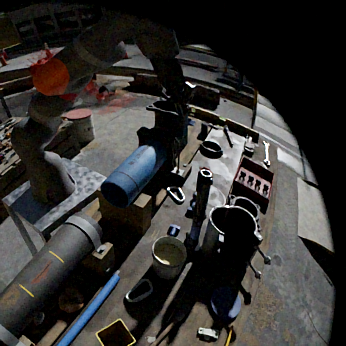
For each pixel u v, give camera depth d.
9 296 0.723
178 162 0.976
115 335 0.795
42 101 0.747
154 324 0.787
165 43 0.302
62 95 0.713
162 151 0.866
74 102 3.492
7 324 0.703
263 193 0.872
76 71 0.517
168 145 0.824
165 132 0.877
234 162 1.041
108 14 0.271
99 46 0.391
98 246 0.832
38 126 0.953
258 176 0.947
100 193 0.933
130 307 0.839
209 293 0.776
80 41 0.414
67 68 0.512
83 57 0.457
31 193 1.361
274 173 0.933
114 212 0.971
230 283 0.766
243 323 0.684
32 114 0.819
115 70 4.845
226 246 0.836
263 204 0.868
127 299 0.844
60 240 0.774
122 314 0.835
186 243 0.894
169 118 0.840
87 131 2.636
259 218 0.823
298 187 1.667
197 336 0.722
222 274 0.791
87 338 0.828
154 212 1.009
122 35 0.314
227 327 0.700
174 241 0.817
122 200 0.900
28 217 1.269
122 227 1.009
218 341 0.690
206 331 0.709
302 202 1.564
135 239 0.974
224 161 1.061
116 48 0.388
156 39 0.300
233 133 1.176
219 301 0.740
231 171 1.014
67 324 0.872
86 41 0.399
